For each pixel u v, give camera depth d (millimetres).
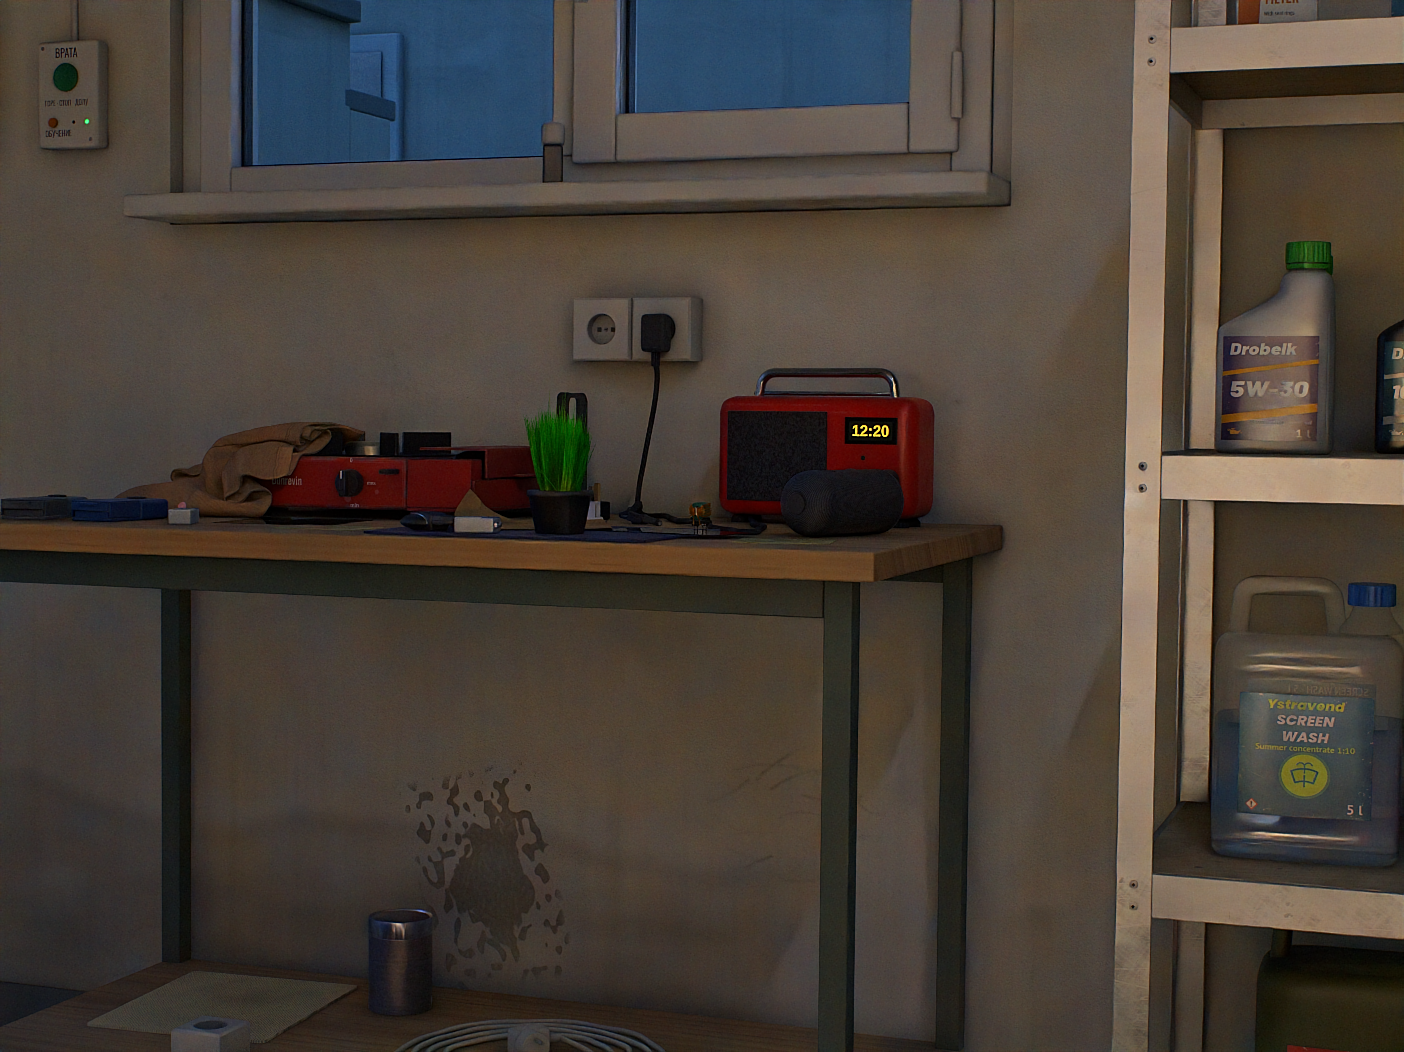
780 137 2778
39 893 3218
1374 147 2529
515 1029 2626
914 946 2762
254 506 2661
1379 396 2351
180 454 3101
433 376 2958
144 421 3119
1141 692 2181
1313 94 2504
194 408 3090
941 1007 2681
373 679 3011
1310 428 2213
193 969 3025
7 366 3196
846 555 2145
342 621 3023
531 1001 2881
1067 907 2692
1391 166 2524
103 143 3104
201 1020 2603
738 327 2806
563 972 2931
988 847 2723
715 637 2835
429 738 2985
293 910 3071
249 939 3098
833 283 2760
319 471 2678
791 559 2165
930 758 2744
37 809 3212
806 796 2802
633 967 2896
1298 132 2557
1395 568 2542
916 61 2713
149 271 3105
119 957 3175
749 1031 2752
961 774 2659
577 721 2908
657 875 2878
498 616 2941
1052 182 2659
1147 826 2185
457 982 2987
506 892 2954
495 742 2951
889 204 2691
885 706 2761
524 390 2913
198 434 3089
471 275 2932
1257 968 2617
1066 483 2669
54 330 3165
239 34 3094
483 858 2964
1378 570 2548
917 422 2576
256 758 3080
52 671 3192
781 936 2823
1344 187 2542
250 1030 2720
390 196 2835
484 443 2937
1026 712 2699
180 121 3106
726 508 2682
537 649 2923
